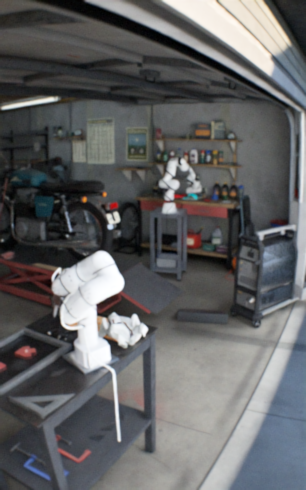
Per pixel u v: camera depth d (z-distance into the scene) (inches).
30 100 209.00
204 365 121.93
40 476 60.95
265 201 214.45
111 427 76.98
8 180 175.19
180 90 147.48
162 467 78.33
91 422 78.57
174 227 246.40
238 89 124.58
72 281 58.29
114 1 32.11
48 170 261.56
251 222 221.39
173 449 84.45
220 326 148.25
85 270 58.23
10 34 54.61
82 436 73.79
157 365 122.77
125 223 242.41
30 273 193.18
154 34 53.38
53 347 68.70
